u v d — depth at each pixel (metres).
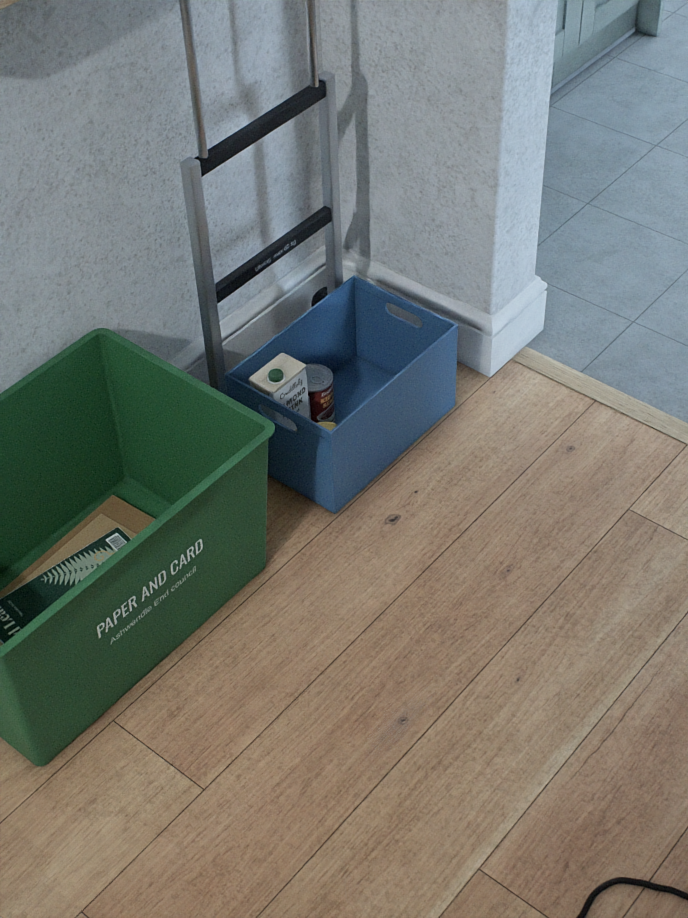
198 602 2.206
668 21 3.661
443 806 2.007
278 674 2.185
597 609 2.257
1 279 2.108
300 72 2.460
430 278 2.646
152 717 2.134
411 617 2.258
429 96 2.372
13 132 1.996
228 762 2.072
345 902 1.905
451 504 2.435
